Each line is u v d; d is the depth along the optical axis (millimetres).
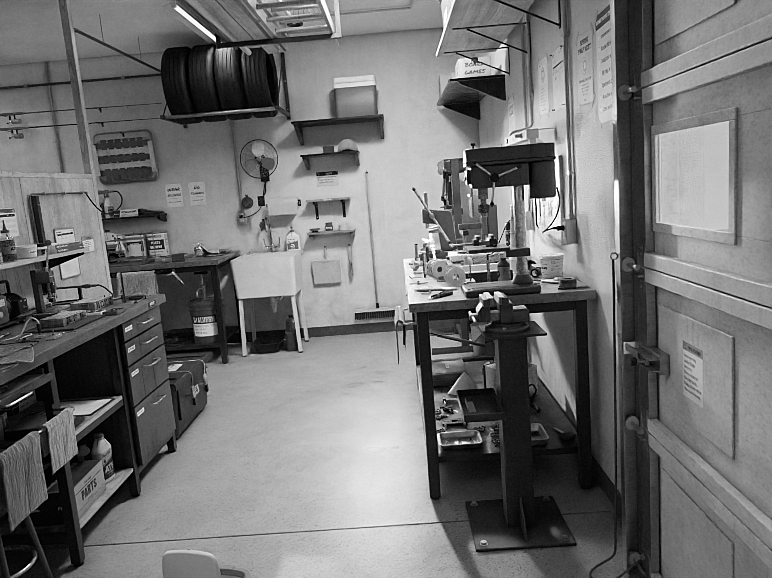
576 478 2972
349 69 5875
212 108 5375
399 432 3694
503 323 2457
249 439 3771
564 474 3021
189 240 6143
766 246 1375
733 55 1396
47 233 3646
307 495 3017
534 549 2437
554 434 3040
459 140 5962
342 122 5803
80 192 4024
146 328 3329
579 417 2807
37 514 2597
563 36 2840
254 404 4398
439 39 5823
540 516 2645
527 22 3557
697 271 1643
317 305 6226
